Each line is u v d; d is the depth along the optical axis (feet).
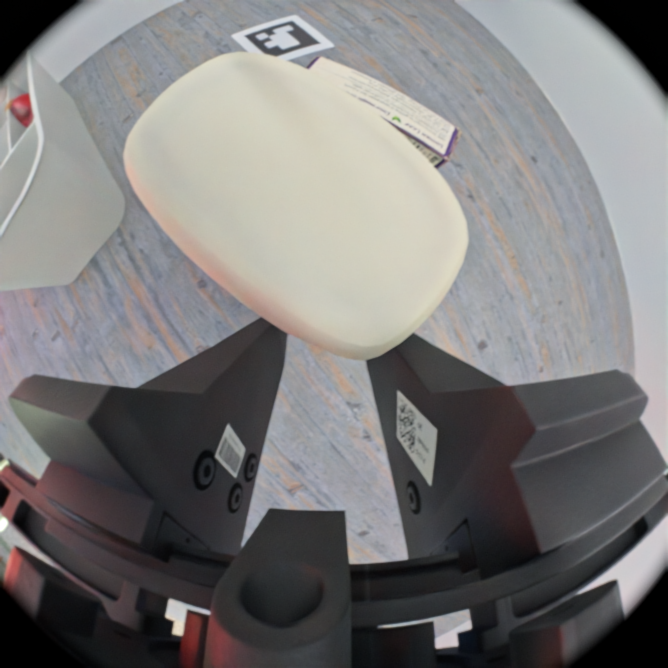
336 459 0.668
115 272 0.531
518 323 0.702
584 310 0.755
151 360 0.572
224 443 0.176
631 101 0.266
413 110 0.356
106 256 0.521
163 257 0.548
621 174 0.550
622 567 0.518
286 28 0.485
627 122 0.357
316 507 0.682
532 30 0.389
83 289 0.519
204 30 0.444
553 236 0.692
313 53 0.516
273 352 0.272
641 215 0.556
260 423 0.244
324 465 0.666
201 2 0.401
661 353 0.687
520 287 0.689
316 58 0.319
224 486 0.175
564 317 0.737
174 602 0.678
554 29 0.300
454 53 0.562
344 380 0.643
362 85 0.337
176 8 0.388
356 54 0.532
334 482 0.677
